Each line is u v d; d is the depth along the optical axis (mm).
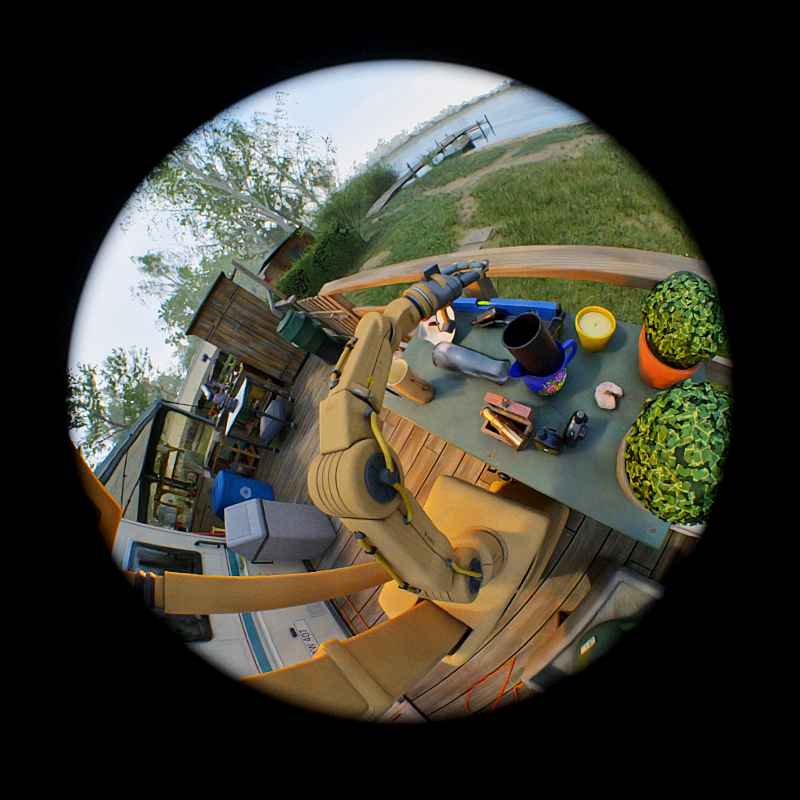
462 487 469
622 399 327
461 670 632
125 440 1339
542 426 423
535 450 413
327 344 2505
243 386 2474
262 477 2888
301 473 2237
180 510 2648
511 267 443
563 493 343
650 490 134
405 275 718
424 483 1337
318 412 2490
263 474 2899
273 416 2465
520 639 599
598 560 573
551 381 363
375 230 6527
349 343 278
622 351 351
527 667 347
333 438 196
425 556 205
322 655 179
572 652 323
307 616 1070
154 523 12318
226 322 2419
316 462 198
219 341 2427
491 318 559
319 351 2497
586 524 711
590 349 392
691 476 92
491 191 3133
